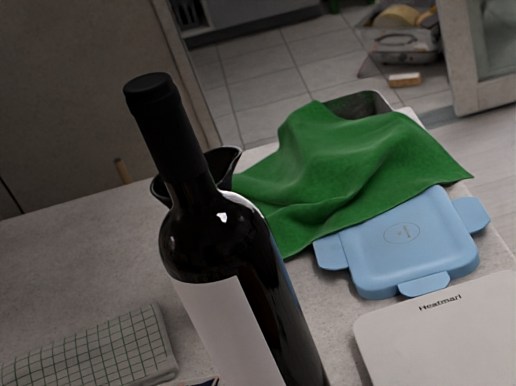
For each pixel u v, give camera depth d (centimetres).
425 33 310.5
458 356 69.9
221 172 75.4
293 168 97.0
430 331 72.8
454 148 269.8
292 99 315.5
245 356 57.4
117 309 84.2
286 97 317.6
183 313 82.2
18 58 224.7
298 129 99.2
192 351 77.5
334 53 345.6
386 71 324.2
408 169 94.8
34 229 99.2
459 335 71.9
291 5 371.2
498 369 68.1
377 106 106.1
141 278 88.0
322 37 361.8
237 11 364.9
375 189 92.7
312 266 85.6
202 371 75.1
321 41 358.2
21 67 226.5
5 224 101.2
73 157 248.1
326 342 76.1
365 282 80.0
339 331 77.0
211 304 53.9
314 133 98.8
